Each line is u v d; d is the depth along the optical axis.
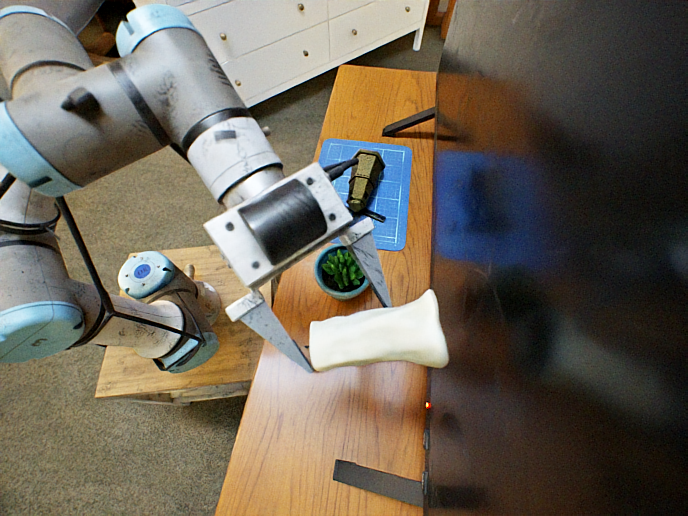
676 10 0.118
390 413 0.482
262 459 0.455
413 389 0.498
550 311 0.171
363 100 0.837
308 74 1.567
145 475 0.912
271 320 0.249
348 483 0.422
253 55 1.330
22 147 0.195
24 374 1.048
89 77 0.207
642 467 0.107
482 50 0.376
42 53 0.224
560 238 0.171
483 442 0.229
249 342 0.687
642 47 0.132
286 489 0.438
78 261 1.250
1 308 0.278
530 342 0.186
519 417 0.187
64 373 1.048
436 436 0.346
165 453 0.937
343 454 0.457
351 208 0.632
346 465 0.434
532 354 0.182
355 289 0.521
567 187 0.171
